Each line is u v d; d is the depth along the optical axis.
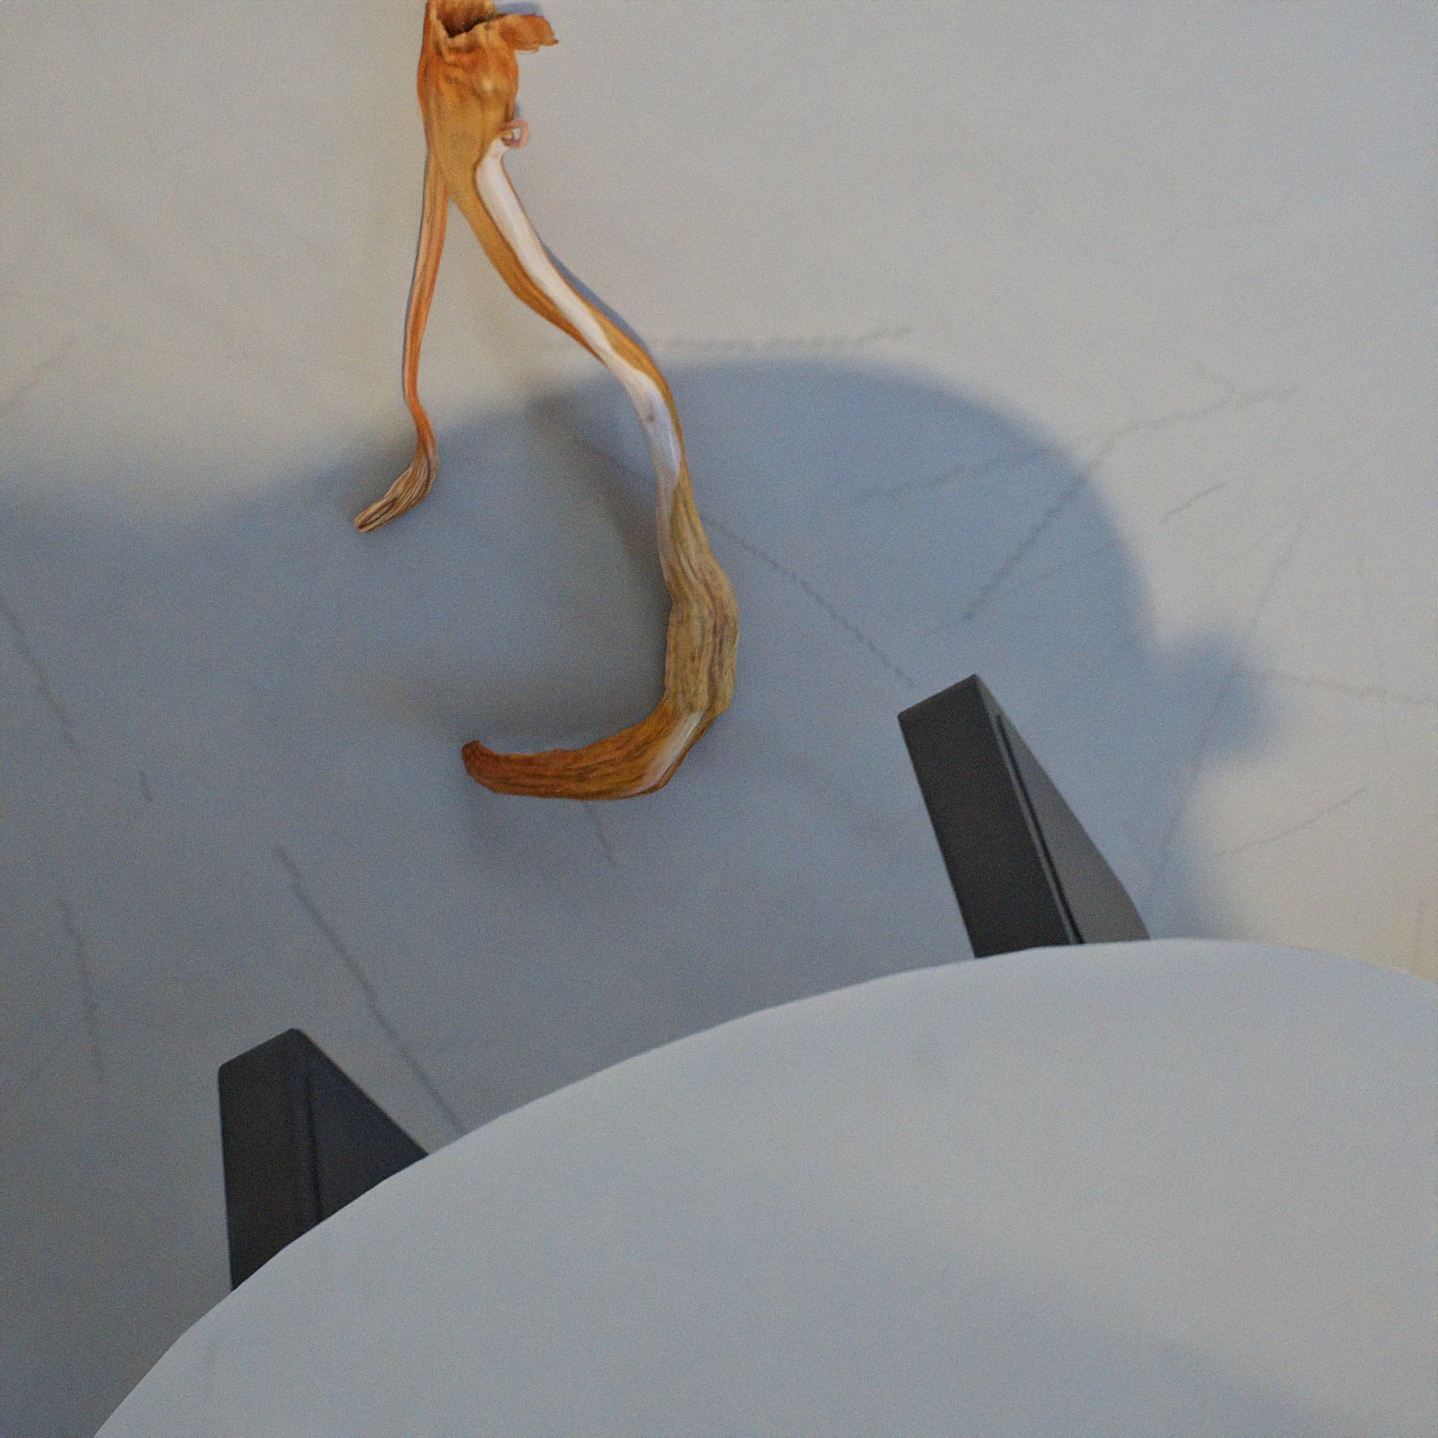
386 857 0.205
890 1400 0.099
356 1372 0.110
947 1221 0.104
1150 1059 0.109
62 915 0.207
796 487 0.192
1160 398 0.189
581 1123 0.114
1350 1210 0.103
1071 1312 0.100
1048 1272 0.101
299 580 0.195
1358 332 0.187
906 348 0.188
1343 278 0.185
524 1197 0.112
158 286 0.186
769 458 0.191
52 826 0.204
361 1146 0.150
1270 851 0.205
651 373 0.183
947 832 0.136
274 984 0.210
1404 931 0.208
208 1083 0.214
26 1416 0.229
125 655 0.198
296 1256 0.119
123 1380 0.227
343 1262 0.115
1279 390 0.189
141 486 0.192
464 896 0.206
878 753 0.201
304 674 0.199
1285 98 0.180
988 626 0.197
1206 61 0.179
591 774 0.196
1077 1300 0.100
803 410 0.190
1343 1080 0.109
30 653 0.198
